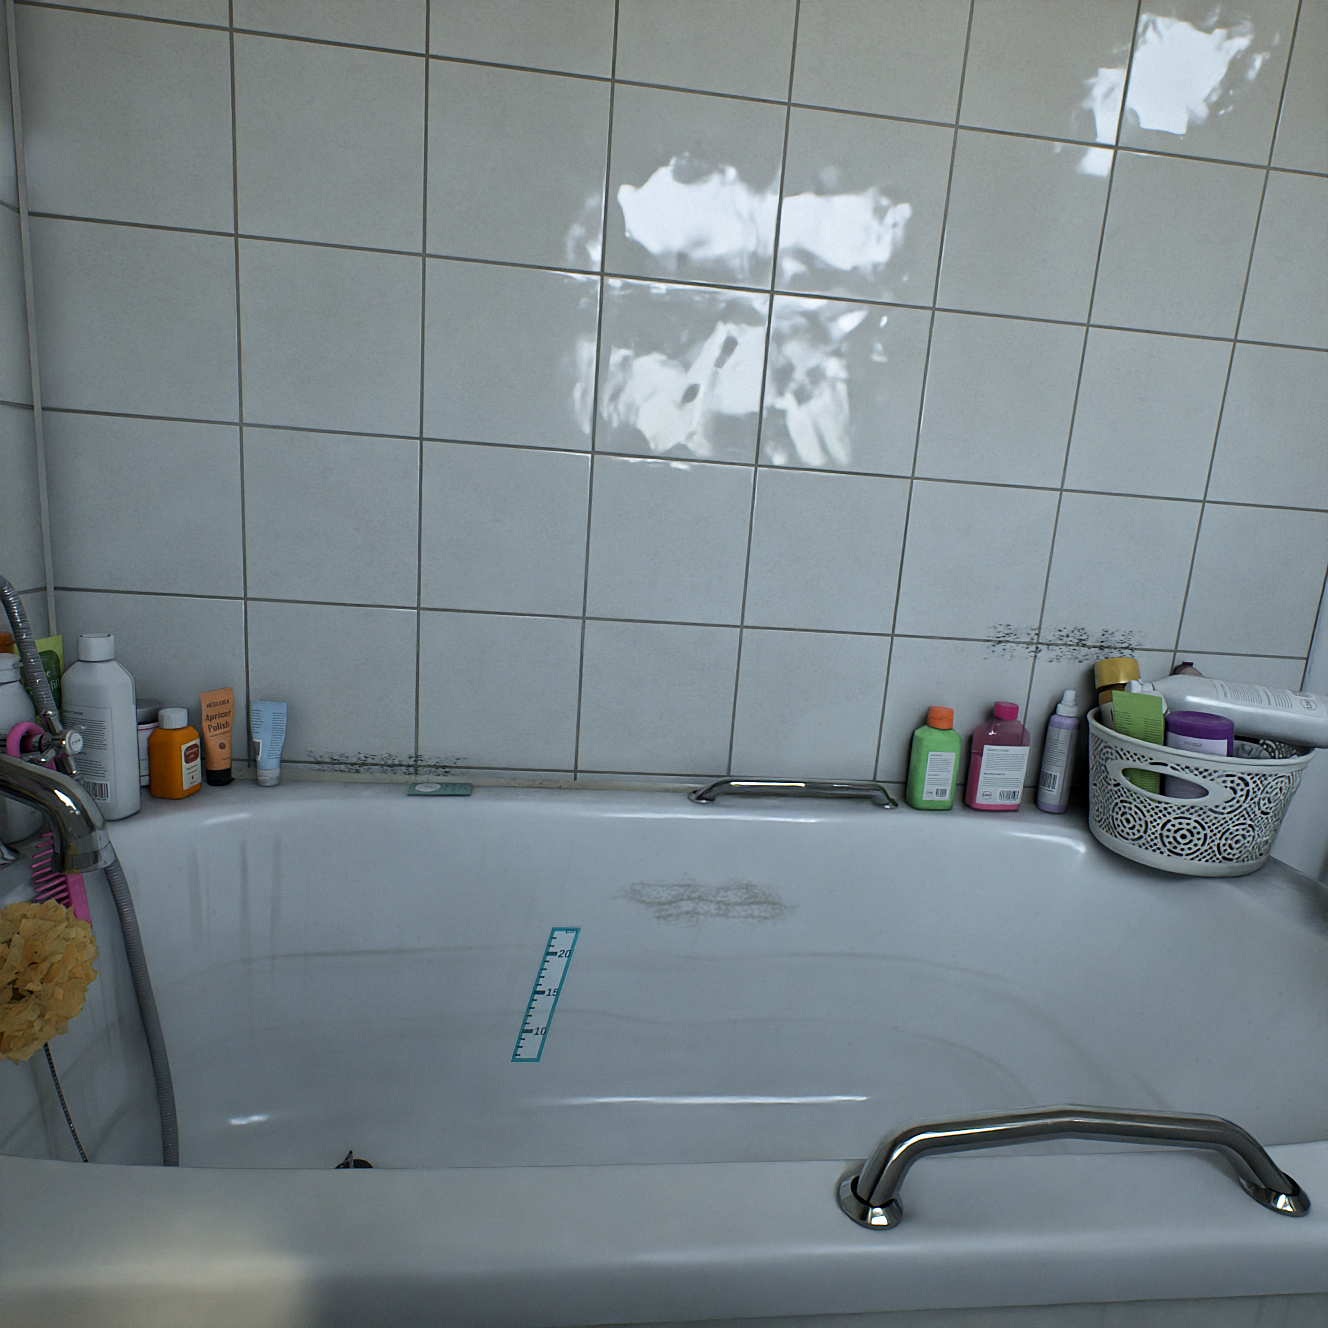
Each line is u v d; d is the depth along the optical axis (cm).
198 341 94.8
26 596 94.3
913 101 97.9
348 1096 100.9
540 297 97.8
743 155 97.1
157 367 94.9
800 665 110.1
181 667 101.7
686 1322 44.5
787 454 104.5
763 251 99.4
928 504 107.7
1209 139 102.4
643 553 105.0
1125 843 99.1
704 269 99.1
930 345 103.8
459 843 101.3
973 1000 106.3
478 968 102.9
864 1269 43.9
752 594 107.5
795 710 111.3
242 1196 44.2
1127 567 112.3
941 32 96.7
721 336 100.8
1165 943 95.7
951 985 107.3
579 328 98.9
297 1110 99.0
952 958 107.6
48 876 75.2
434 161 93.8
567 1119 102.7
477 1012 103.4
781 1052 108.0
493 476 101.2
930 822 108.3
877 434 105.2
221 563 99.8
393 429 98.9
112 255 92.2
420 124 92.9
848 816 107.6
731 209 98.1
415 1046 102.6
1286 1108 75.6
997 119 99.3
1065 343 105.4
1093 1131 49.1
